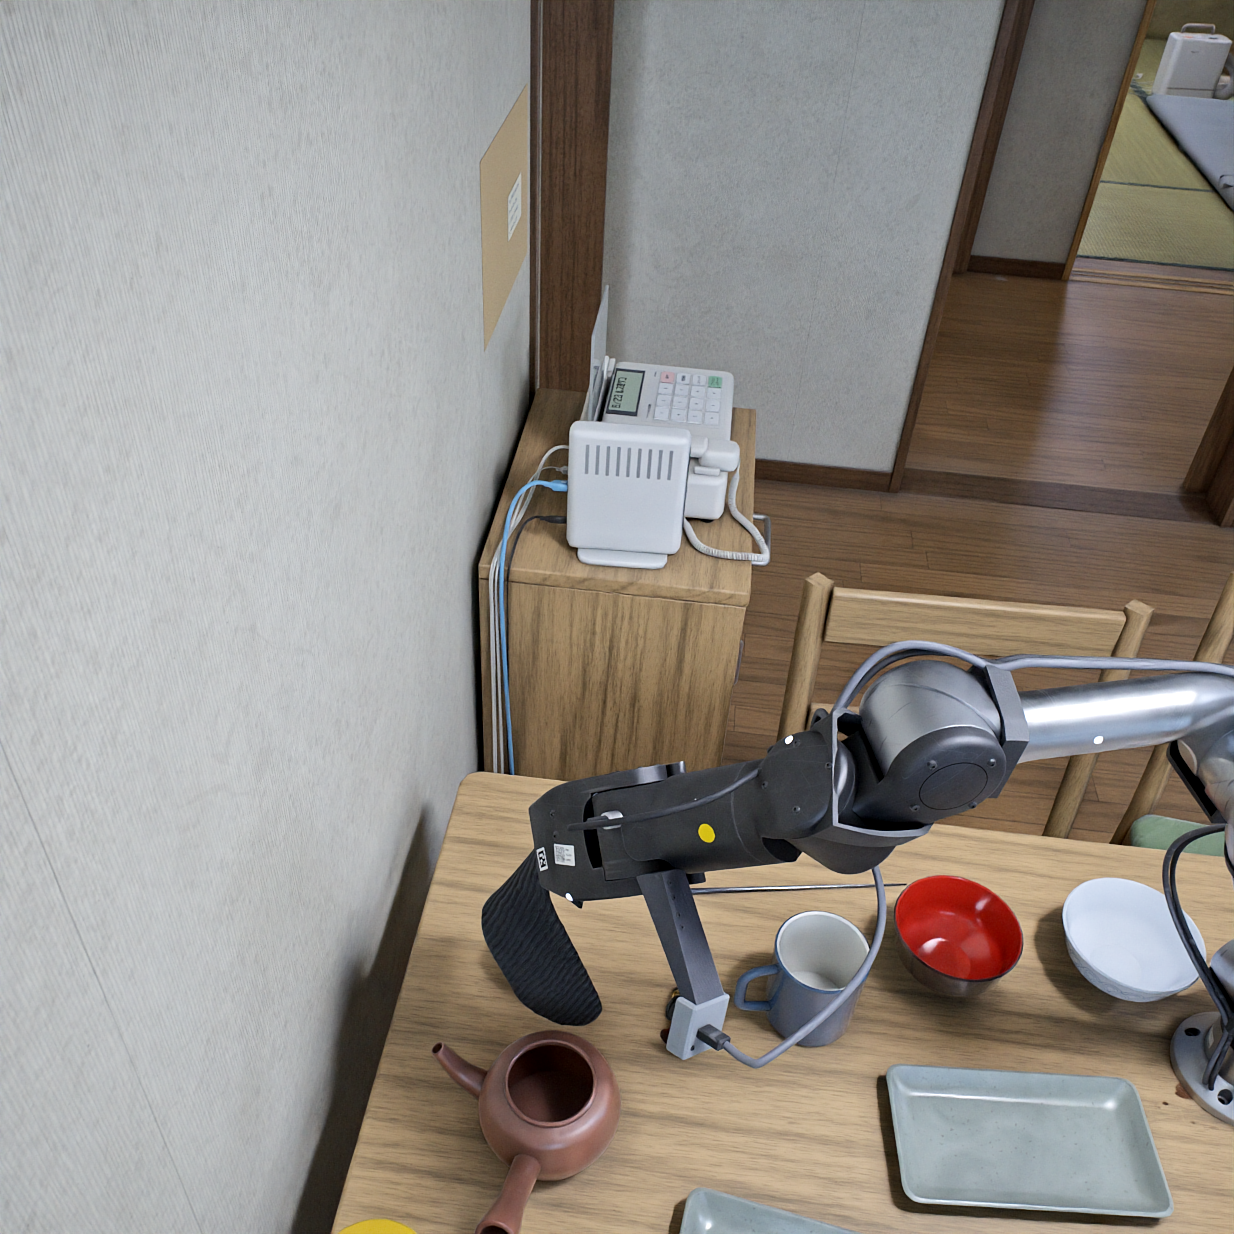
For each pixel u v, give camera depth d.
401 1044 0.999
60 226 0.463
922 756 0.628
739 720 2.318
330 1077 1.033
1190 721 0.667
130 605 0.557
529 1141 0.877
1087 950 1.094
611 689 1.529
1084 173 3.849
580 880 0.795
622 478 1.369
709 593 1.410
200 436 0.615
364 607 0.974
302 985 0.915
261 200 0.661
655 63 2.394
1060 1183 0.930
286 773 0.818
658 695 1.527
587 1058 0.922
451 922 1.096
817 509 2.905
